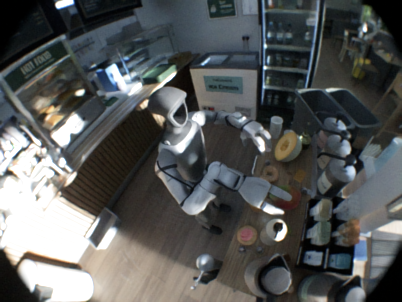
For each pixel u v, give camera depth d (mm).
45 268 772
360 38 2663
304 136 682
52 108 1058
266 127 2111
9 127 1369
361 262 338
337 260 322
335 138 524
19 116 2027
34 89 2185
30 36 829
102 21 3008
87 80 1199
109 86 1762
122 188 1847
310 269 357
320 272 344
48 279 720
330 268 339
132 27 1720
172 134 599
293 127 1312
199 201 479
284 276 249
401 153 233
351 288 186
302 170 642
